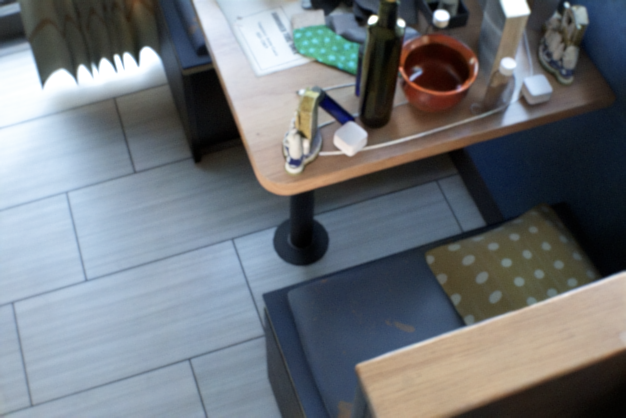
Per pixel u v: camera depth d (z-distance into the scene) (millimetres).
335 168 1370
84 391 1929
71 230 2168
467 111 1444
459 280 1560
